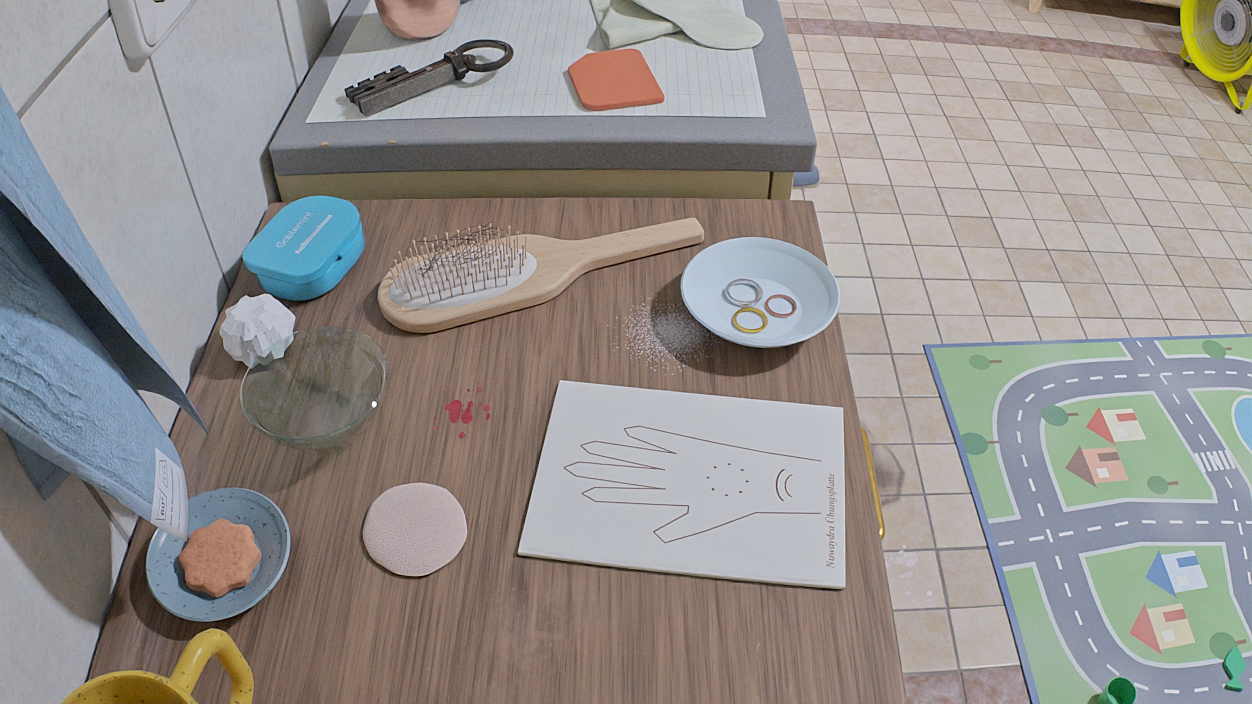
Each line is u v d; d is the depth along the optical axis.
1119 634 1.236
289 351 0.546
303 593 0.432
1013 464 1.465
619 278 0.589
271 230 0.582
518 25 0.749
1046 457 1.473
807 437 0.496
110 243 0.439
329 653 0.410
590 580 0.440
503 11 0.769
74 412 0.323
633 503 0.467
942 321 1.705
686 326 0.559
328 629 0.419
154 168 0.483
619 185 0.667
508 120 0.646
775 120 0.646
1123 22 2.688
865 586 0.436
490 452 0.494
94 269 0.317
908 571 1.337
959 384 1.589
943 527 1.389
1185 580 1.292
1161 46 2.586
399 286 0.564
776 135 0.632
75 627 0.394
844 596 0.432
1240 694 1.144
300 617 0.423
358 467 0.486
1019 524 1.383
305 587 0.435
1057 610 1.273
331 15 0.778
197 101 0.533
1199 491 1.410
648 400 0.514
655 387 0.526
